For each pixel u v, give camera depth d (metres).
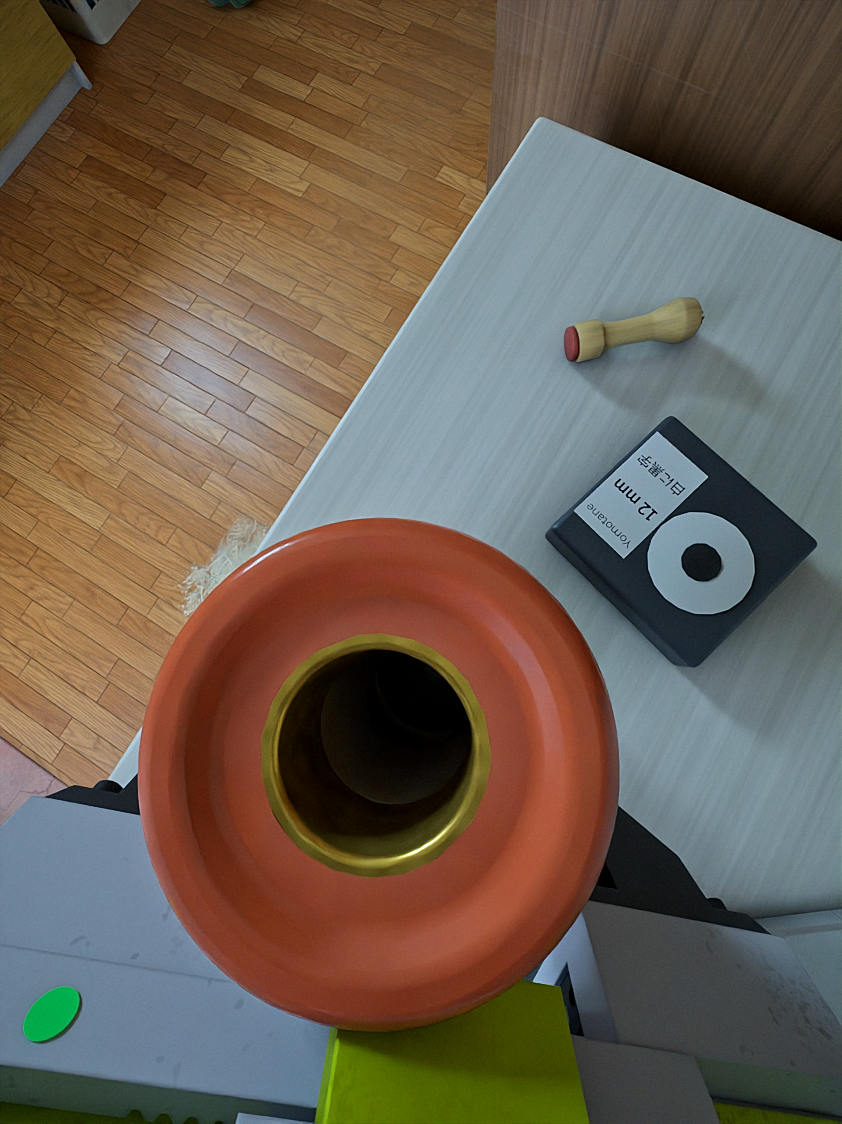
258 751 0.055
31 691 1.072
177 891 0.051
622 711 0.193
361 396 0.223
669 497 0.188
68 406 1.189
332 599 0.058
